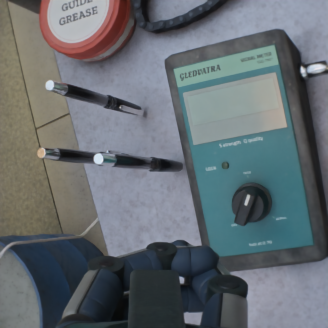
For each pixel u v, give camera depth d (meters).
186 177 0.462
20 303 1.090
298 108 0.373
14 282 1.098
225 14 0.452
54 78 1.471
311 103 0.419
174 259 0.229
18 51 1.530
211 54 0.390
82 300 0.187
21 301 1.089
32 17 1.515
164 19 0.476
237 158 0.392
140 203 0.479
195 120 0.399
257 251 0.395
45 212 1.466
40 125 1.484
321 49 0.417
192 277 0.237
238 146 0.390
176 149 0.466
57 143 1.457
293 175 0.377
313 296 0.412
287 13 0.429
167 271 0.156
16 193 1.511
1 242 1.100
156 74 0.477
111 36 0.465
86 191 1.413
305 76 0.384
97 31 0.462
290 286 0.421
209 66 0.390
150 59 0.480
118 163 0.355
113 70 0.495
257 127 0.382
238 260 0.403
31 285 1.081
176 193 0.465
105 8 0.460
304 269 0.417
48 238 1.279
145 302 0.139
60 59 0.521
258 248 0.394
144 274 0.153
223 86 0.388
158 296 0.142
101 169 0.497
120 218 0.487
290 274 0.421
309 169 0.375
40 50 1.496
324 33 0.416
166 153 0.470
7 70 1.544
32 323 1.077
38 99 1.491
